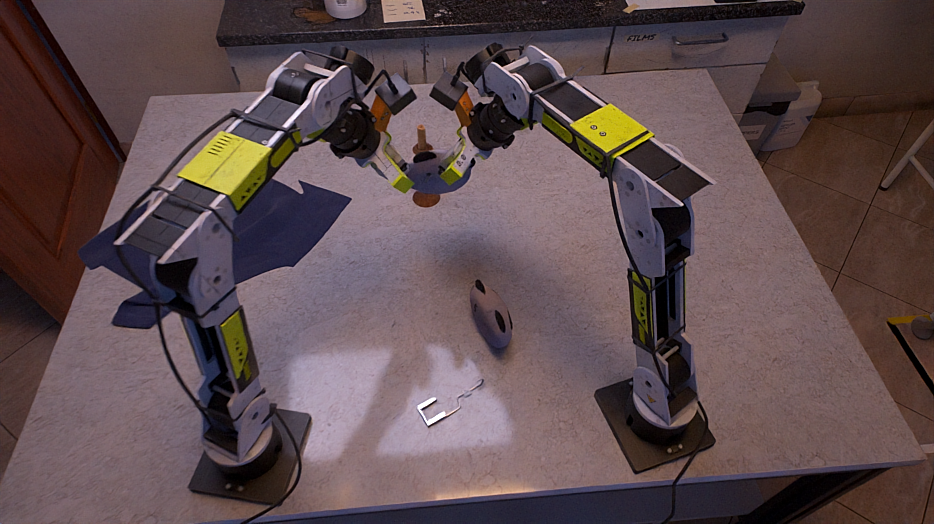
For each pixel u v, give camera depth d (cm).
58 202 188.8
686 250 72.4
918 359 188.2
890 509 160.7
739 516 141.1
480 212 123.3
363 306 108.9
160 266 62.5
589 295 110.7
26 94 182.6
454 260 115.6
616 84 150.0
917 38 233.6
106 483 89.6
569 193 126.7
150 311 107.5
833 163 242.4
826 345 104.5
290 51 152.4
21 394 179.7
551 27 151.8
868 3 218.9
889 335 193.4
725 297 110.5
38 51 193.5
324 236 119.1
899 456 92.7
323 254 116.3
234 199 61.8
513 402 97.6
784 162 242.7
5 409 176.8
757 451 92.9
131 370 100.9
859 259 212.3
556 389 99.0
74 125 207.6
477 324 106.7
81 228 199.1
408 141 136.6
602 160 68.8
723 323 107.1
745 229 120.7
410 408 96.9
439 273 113.6
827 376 100.8
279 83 70.0
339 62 76.4
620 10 152.9
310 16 150.5
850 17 222.7
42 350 188.7
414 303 109.4
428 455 92.2
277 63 154.7
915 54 239.6
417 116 142.1
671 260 71.4
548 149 135.2
